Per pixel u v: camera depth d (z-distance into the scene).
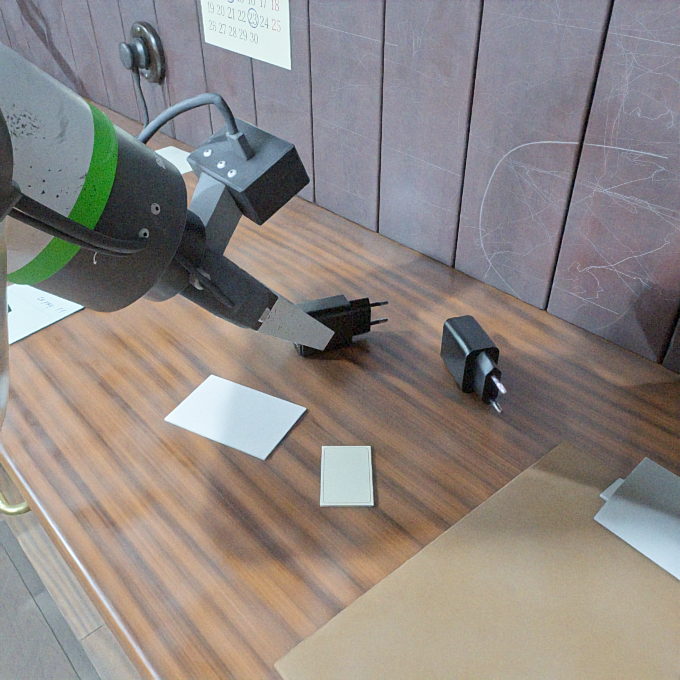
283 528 0.400
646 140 0.459
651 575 0.366
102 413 0.486
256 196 0.394
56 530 0.401
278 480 0.431
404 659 0.329
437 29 0.551
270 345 0.553
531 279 0.585
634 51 0.440
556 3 0.467
